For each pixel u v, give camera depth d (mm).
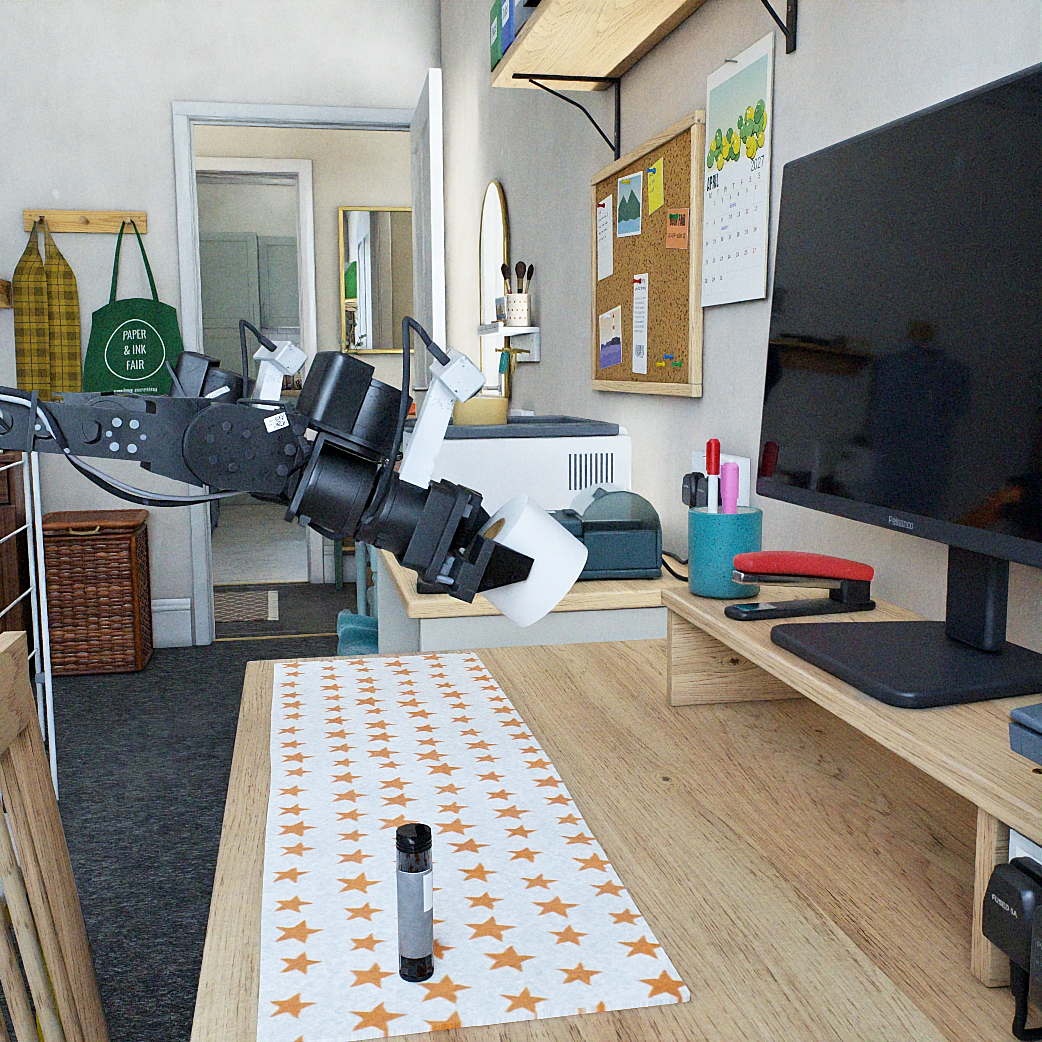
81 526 4003
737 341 1581
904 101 1137
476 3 3592
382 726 1118
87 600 4058
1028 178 729
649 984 649
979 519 766
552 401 2718
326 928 716
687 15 1718
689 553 1149
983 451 764
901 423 865
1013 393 736
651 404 1969
